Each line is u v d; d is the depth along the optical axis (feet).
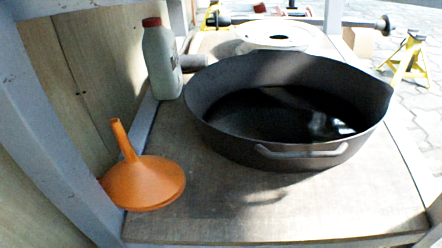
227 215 1.590
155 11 3.340
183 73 2.812
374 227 1.456
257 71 2.416
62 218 1.501
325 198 1.639
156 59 2.164
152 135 2.133
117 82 2.368
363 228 1.459
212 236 1.489
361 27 4.166
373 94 2.031
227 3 6.930
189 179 1.803
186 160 1.928
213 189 1.736
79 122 1.778
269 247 1.504
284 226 1.514
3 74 0.716
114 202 1.633
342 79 2.238
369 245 1.529
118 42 2.340
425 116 3.152
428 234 1.437
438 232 1.427
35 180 1.074
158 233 1.512
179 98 2.481
